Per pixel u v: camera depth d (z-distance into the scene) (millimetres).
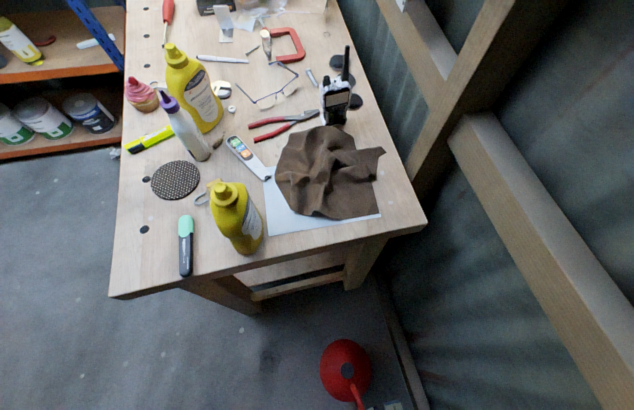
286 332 1316
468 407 832
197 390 1230
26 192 1647
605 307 353
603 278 367
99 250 1498
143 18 901
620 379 339
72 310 1376
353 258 968
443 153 585
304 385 1230
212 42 858
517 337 561
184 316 1353
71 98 1607
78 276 1443
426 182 688
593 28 338
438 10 597
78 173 1700
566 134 386
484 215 572
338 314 1347
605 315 349
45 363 1287
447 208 704
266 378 1242
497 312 616
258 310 1293
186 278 559
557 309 393
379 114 736
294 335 1311
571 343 387
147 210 622
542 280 404
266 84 786
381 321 1334
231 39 861
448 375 911
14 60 1333
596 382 368
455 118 491
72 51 1364
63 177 1688
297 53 821
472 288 688
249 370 1256
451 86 460
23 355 1303
